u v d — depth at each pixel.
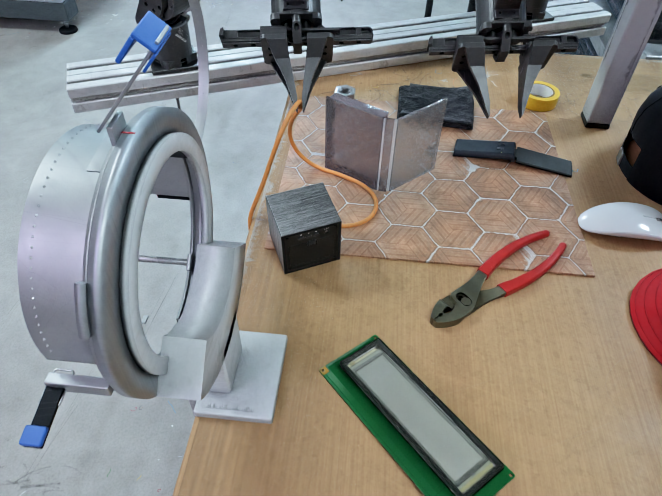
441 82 0.900
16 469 1.291
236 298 0.480
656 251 0.644
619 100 0.781
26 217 0.316
